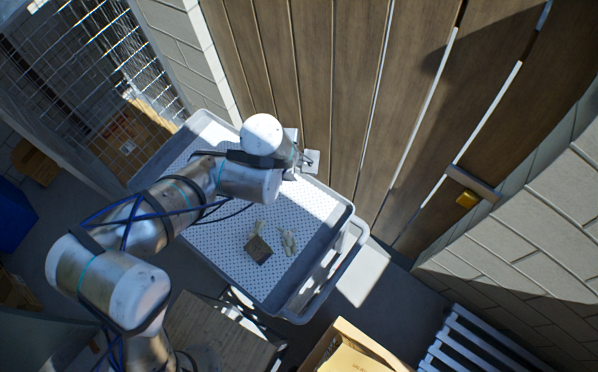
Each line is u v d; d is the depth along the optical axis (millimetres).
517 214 781
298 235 1109
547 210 684
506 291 1144
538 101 551
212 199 660
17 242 2073
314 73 1004
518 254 909
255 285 1052
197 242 1135
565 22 382
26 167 2029
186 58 1431
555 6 376
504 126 666
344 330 1250
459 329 1439
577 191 568
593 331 837
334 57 901
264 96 1356
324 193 1164
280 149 706
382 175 1231
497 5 466
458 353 1419
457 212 1073
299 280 1048
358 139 1144
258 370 982
